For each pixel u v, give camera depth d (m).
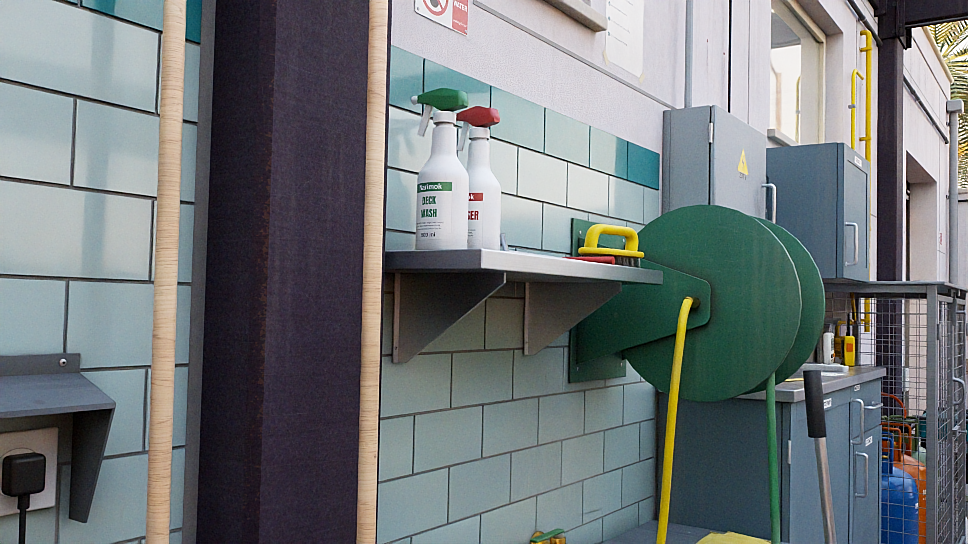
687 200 2.226
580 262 1.378
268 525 1.027
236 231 1.042
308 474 1.081
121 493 0.972
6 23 0.869
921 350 6.982
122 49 0.975
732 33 2.751
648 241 1.785
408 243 1.395
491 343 1.595
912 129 5.891
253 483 1.016
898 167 4.806
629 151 2.096
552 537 1.694
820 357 3.596
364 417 1.054
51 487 0.895
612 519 2.013
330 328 1.114
